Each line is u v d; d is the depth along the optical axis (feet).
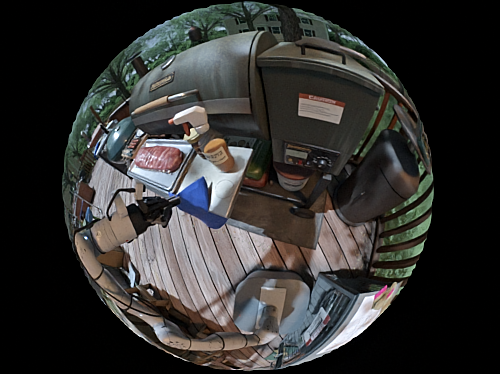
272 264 3.210
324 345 0.509
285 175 2.498
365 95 0.585
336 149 1.284
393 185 1.223
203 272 3.430
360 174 2.110
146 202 0.918
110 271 2.986
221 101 1.067
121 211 0.564
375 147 1.544
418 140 0.459
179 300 3.082
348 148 1.182
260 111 1.115
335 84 0.667
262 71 0.809
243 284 2.312
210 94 1.042
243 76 0.846
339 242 3.016
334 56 0.631
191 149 1.617
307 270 2.936
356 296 0.917
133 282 3.240
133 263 3.897
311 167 1.750
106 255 3.149
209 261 3.548
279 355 1.073
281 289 2.103
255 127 1.291
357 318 0.628
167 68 1.012
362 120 0.806
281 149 1.681
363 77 0.449
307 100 0.923
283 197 3.209
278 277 2.391
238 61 0.778
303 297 1.946
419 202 0.935
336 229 3.183
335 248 2.982
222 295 3.047
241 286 2.299
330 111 0.915
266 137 1.508
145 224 0.782
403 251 2.903
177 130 1.804
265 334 1.009
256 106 1.029
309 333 1.200
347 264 2.685
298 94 0.906
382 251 2.020
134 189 0.714
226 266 3.409
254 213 3.874
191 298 3.114
